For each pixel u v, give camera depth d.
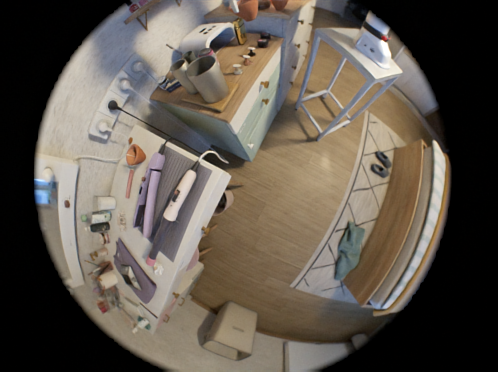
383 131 0.863
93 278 0.261
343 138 0.963
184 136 0.810
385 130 0.856
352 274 0.750
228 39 0.389
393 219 0.615
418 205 0.403
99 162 0.351
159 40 0.304
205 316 0.879
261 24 0.342
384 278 0.420
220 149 1.160
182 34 0.363
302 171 1.012
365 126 0.916
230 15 0.323
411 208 0.458
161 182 0.364
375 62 0.247
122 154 0.430
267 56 0.349
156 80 0.418
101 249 0.388
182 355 0.344
